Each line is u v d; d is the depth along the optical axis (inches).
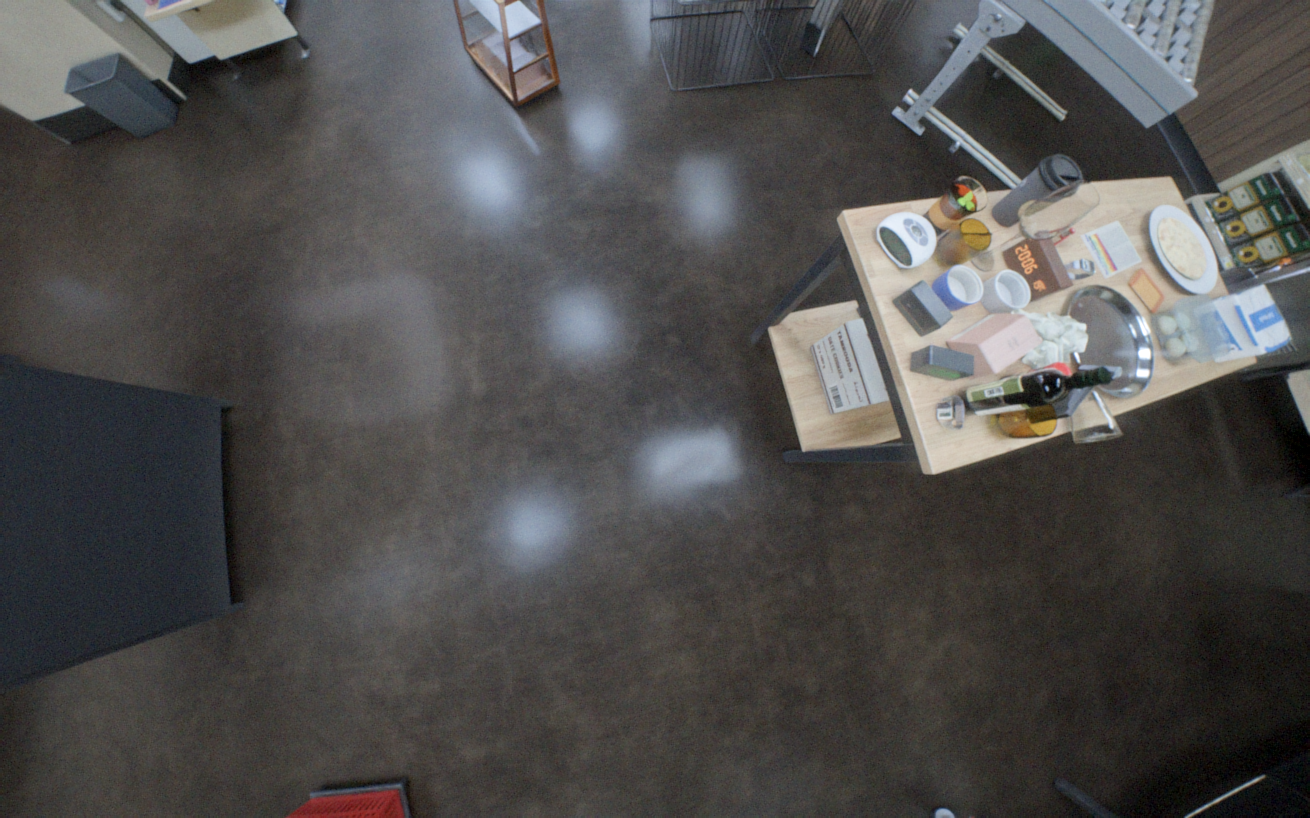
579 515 54.78
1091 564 55.86
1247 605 55.07
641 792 47.90
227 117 66.29
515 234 62.86
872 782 48.90
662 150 67.16
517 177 65.02
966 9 79.99
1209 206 64.52
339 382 57.02
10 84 52.92
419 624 50.99
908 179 68.35
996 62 73.58
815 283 39.19
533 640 51.29
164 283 59.05
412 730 48.16
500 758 48.04
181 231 61.10
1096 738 50.35
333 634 50.07
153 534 40.11
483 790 47.06
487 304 60.33
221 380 56.25
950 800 48.46
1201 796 48.46
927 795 48.59
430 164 65.03
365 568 52.06
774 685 51.27
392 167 64.70
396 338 58.71
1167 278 30.64
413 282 60.60
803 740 49.90
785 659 52.00
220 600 46.54
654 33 72.08
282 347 57.71
